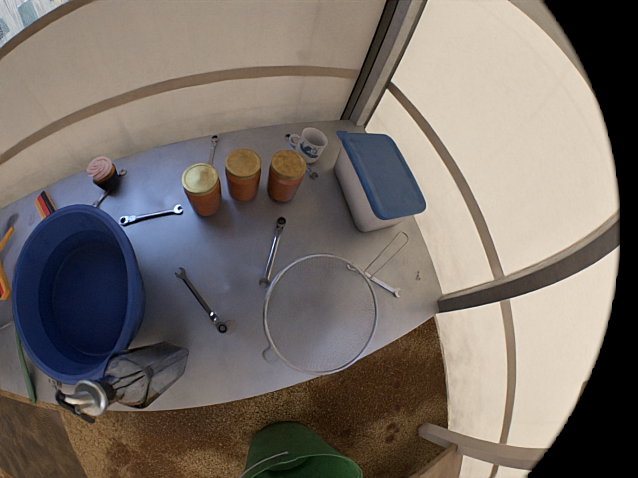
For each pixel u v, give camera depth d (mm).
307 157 516
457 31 256
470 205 442
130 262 309
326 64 575
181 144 553
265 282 422
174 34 405
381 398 520
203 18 384
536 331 190
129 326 274
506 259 328
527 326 228
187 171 403
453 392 470
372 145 442
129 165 526
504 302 328
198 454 446
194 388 346
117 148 688
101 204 481
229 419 504
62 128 512
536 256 224
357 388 540
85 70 391
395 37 322
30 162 549
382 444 444
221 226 470
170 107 617
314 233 471
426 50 396
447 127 454
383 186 400
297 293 423
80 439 401
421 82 479
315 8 390
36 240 322
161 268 431
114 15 296
